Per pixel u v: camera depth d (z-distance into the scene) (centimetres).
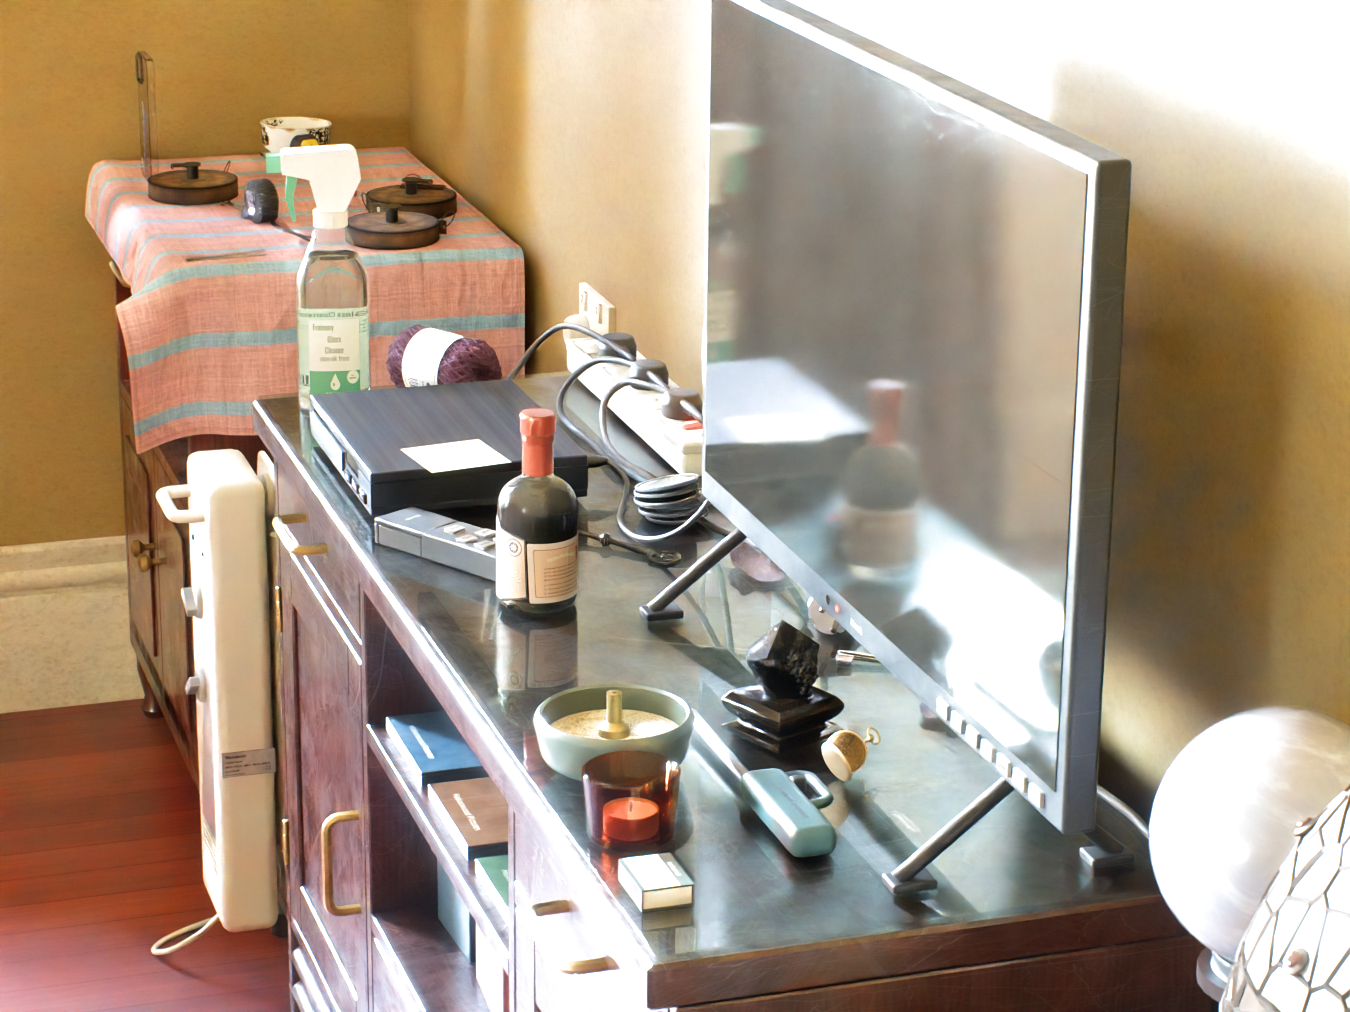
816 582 242.9
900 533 225.0
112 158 429.8
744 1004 203.9
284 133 420.4
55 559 443.3
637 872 209.6
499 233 389.2
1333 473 203.5
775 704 234.1
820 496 240.1
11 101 423.2
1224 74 212.8
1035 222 198.3
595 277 360.3
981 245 206.7
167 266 371.6
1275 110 206.5
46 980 368.9
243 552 346.5
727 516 262.2
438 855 265.5
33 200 428.1
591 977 222.0
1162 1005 214.2
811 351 239.2
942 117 211.1
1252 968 155.1
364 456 285.5
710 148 257.8
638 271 344.2
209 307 371.6
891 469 225.6
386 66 437.8
